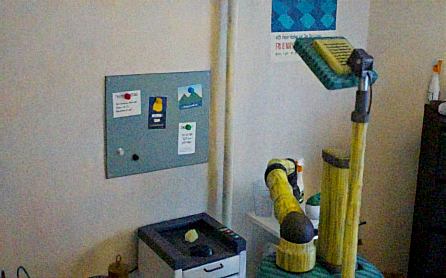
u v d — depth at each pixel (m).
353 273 1.706
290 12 2.659
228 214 2.551
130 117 2.249
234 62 2.413
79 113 2.131
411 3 2.936
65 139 2.117
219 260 2.169
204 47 2.411
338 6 2.844
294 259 1.753
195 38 2.376
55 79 2.052
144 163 2.327
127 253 2.372
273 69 2.665
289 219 1.778
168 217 2.462
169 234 2.359
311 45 1.628
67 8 2.031
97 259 2.292
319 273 1.779
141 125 2.285
